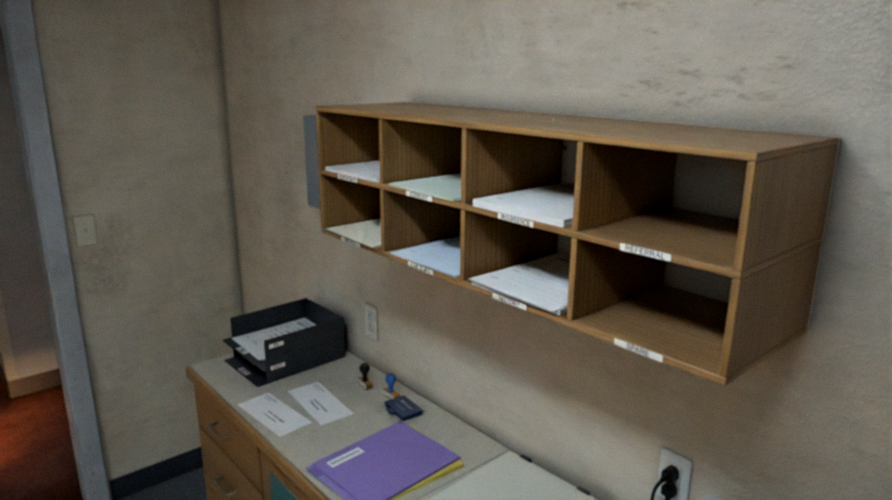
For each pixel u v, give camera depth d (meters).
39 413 3.430
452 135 1.527
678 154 1.187
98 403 2.629
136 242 2.598
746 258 0.841
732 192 1.122
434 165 1.510
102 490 2.696
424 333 1.914
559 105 1.389
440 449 1.673
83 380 2.555
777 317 0.962
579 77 1.337
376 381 2.061
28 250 3.494
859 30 0.945
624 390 1.390
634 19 1.219
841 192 1.002
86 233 2.461
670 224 1.083
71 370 2.518
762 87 1.064
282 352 2.052
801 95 1.021
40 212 2.335
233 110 2.668
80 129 2.380
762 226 0.854
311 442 1.727
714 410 1.235
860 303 1.008
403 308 1.975
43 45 2.248
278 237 2.552
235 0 2.479
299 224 2.397
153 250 2.649
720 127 1.113
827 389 1.069
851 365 1.034
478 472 1.508
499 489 1.448
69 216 2.416
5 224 3.397
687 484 1.303
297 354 2.092
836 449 1.074
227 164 2.781
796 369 1.102
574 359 1.484
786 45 1.025
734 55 1.090
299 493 1.637
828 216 1.022
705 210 1.166
